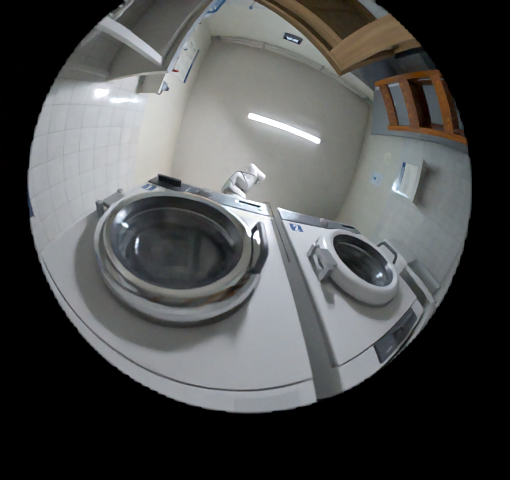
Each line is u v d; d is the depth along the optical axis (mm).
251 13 774
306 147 2149
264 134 2082
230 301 185
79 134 359
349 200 2288
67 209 331
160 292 146
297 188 2348
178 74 1257
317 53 1277
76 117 278
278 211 717
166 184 599
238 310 200
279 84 1837
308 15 210
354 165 2246
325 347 124
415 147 889
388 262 351
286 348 126
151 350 63
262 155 2177
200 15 313
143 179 1404
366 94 1602
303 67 1720
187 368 59
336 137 2095
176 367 53
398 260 545
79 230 155
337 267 320
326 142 2123
